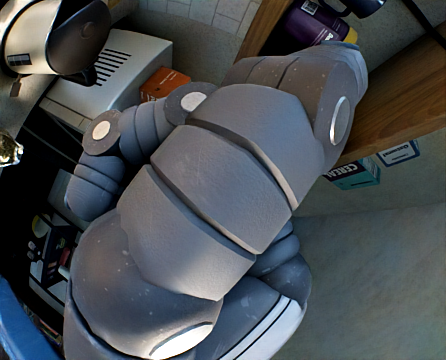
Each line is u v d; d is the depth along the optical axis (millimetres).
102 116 55
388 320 486
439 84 100
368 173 474
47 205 1116
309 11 142
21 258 723
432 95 120
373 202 853
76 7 101
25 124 227
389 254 698
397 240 683
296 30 173
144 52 336
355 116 325
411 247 574
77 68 150
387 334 438
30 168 817
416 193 555
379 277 690
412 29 112
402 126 188
